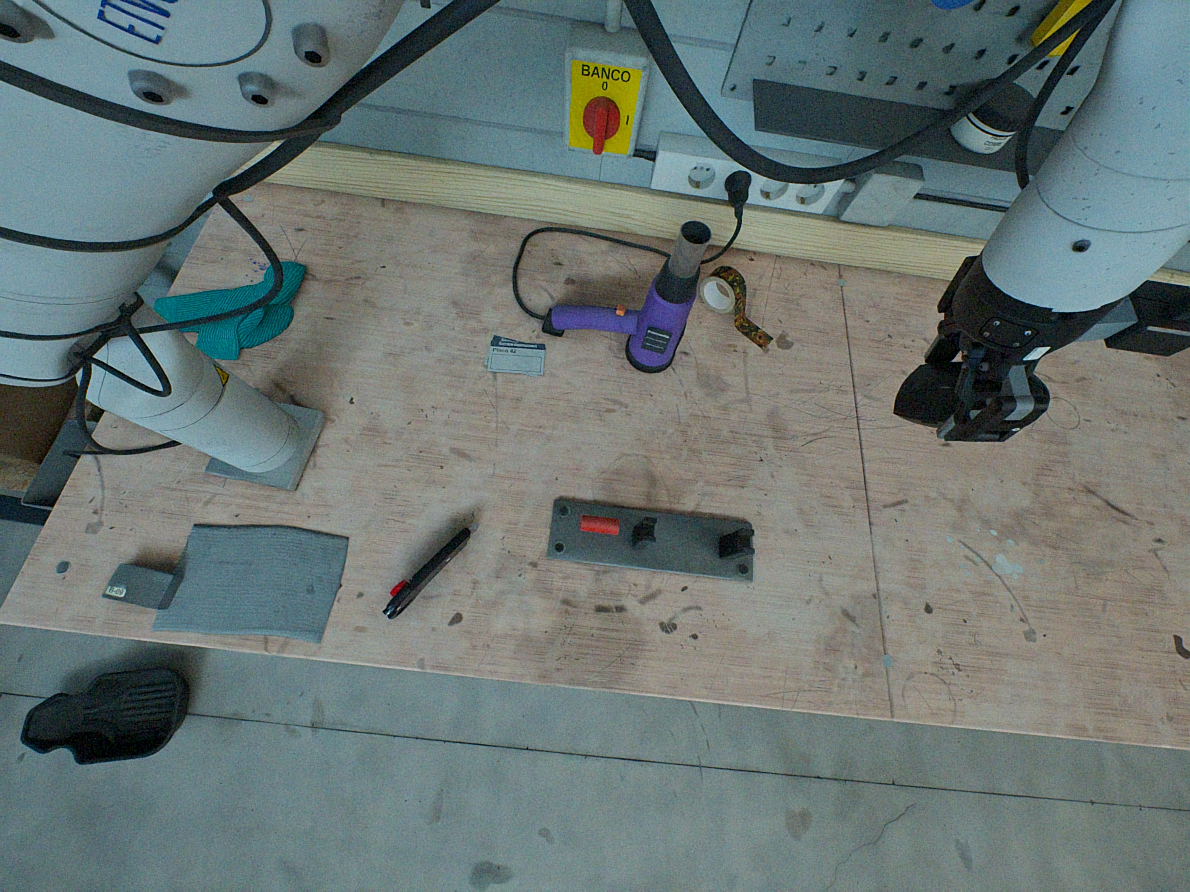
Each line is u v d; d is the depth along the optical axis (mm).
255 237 208
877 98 533
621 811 1223
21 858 1091
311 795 1182
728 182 622
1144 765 1363
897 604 580
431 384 637
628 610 552
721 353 693
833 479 635
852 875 1212
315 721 1240
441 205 748
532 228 751
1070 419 702
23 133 91
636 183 693
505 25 517
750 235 739
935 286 776
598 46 486
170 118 92
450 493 585
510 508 585
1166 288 272
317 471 582
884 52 490
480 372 650
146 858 1111
